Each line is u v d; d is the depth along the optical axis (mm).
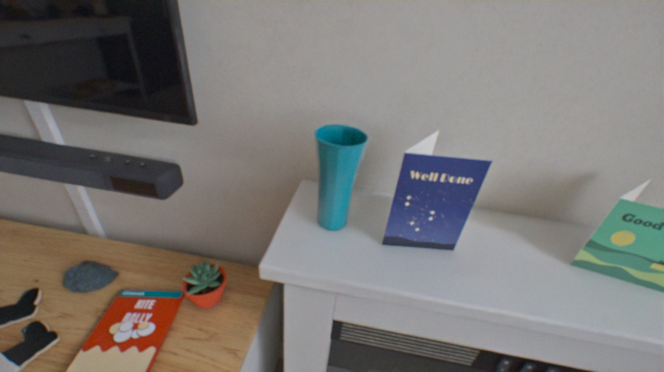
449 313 421
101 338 556
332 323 548
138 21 452
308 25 488
